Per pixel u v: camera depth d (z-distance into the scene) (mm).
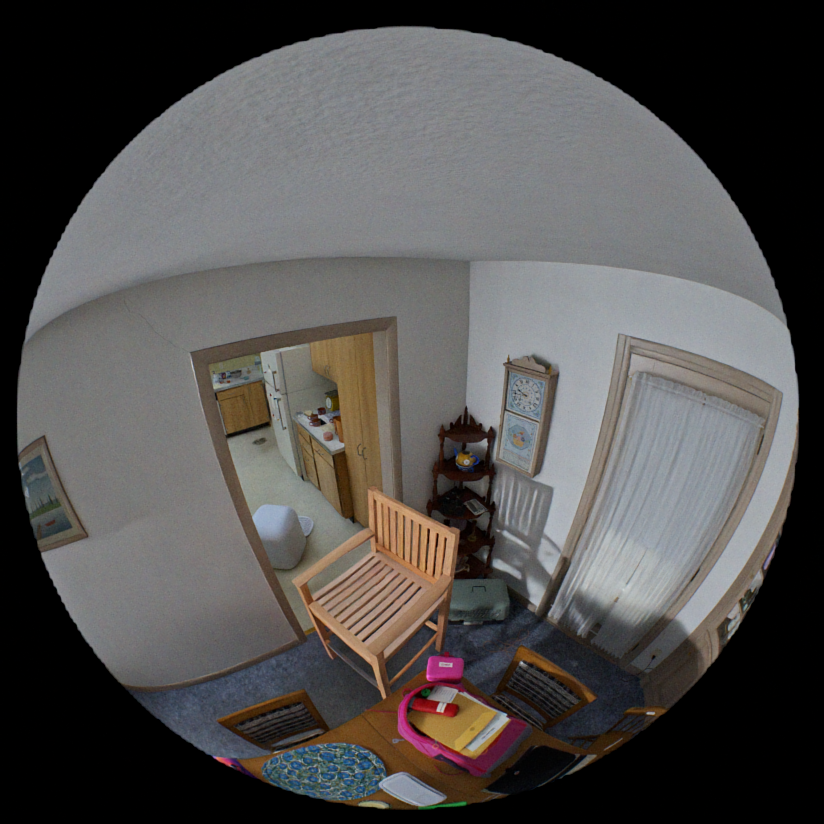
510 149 196
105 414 866
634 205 268
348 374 2308
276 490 3670
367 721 938
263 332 1209
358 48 65
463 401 2155
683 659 951
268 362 3430
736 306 729
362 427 2360
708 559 995
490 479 2096
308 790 485
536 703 1051
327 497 3304
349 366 2261
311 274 1251
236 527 1383
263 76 73
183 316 981
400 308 1596
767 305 465
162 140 94
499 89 105
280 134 154
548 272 1422
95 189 85
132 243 310
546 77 78
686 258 482
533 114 129
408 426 1902
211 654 1444
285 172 236
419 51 71
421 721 894
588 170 206
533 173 247
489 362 1912
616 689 1314
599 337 1320
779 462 626
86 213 116
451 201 396
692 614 1052
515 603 2219
